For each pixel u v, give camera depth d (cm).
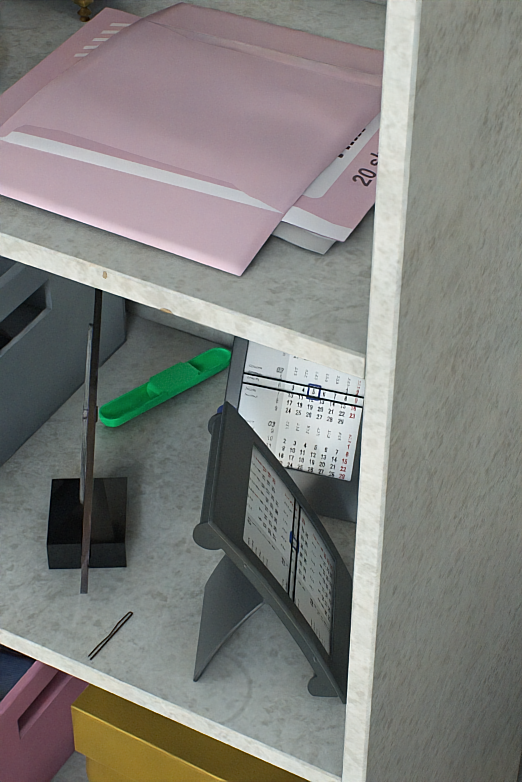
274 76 104.5
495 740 140.2
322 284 90.3
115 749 136.7
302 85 103.7
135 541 123.5
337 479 124.5
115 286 91.6
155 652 115.3
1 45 110.5
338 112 101.2
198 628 117.0
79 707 136.4
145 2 115.3
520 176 94.1
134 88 103.2
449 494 102.1
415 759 116.2
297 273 91.1
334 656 111.5
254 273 91.0
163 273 91.0
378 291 82.2
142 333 142.6
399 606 99.9
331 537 123.9
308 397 124.0
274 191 94.8
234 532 103.8
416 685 109.8
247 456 109.8
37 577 120.6
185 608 118.4
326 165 96.7
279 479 113.6
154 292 90.4
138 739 134.1
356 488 124.2
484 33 80.8
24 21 113.0
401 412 88.1
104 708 136.3
